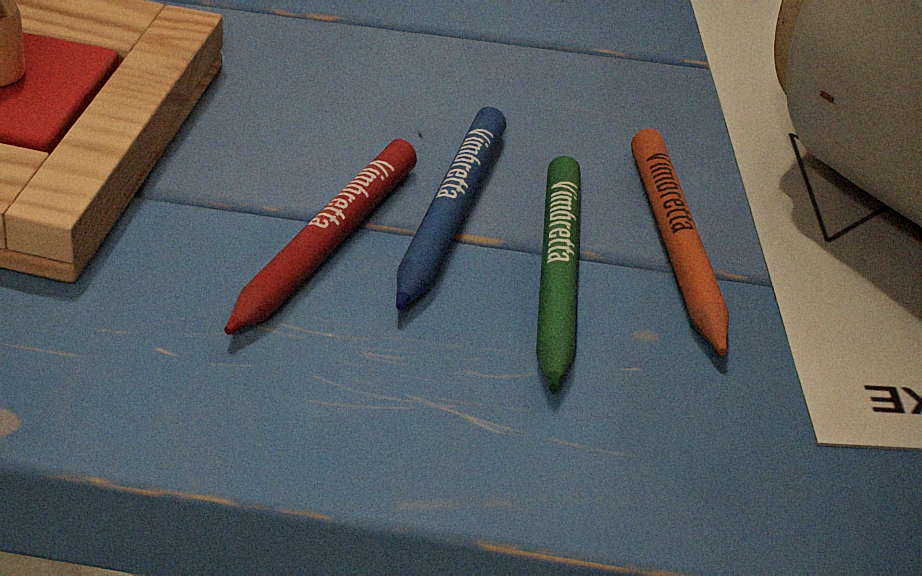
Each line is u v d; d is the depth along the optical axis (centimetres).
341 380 37.2
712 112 47.2
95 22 46.5
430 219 40.8
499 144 45.4
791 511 34.5
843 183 44.4
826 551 33.6
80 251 39.4
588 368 37.9
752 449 36.0
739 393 37.4
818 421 36.6
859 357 38.5
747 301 40.2
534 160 44.8
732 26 51.2
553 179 42.6
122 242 41.1
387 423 36.2
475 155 43.2
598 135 46.0
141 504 34.5
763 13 51.9
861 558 33.5
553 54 49.5
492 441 35.8
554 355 37.0
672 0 52.6
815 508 34.6
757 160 45.1
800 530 34.1
